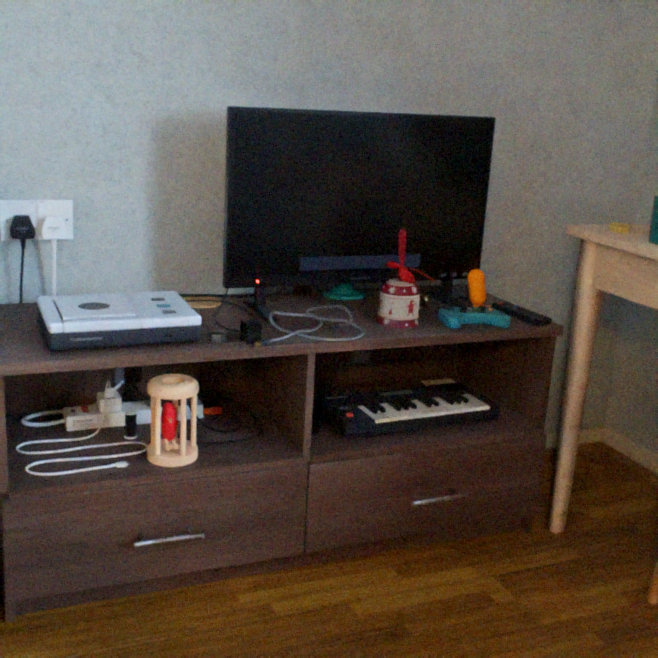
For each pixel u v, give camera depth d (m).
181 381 1.773
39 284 1.966
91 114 1.912
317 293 2.169
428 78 2.196
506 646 1.713
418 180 2.024
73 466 1.729
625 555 2.076
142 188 1.997
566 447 2.093
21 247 1.882
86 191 1.951
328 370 2.248
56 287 1.983
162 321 1.676
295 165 1.899
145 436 1.888
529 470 2.081
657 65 2.453
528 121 2.341
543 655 1.693
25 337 1.696
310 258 1.971
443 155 2.031
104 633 1.680
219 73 1.994
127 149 1.961
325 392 2.213
